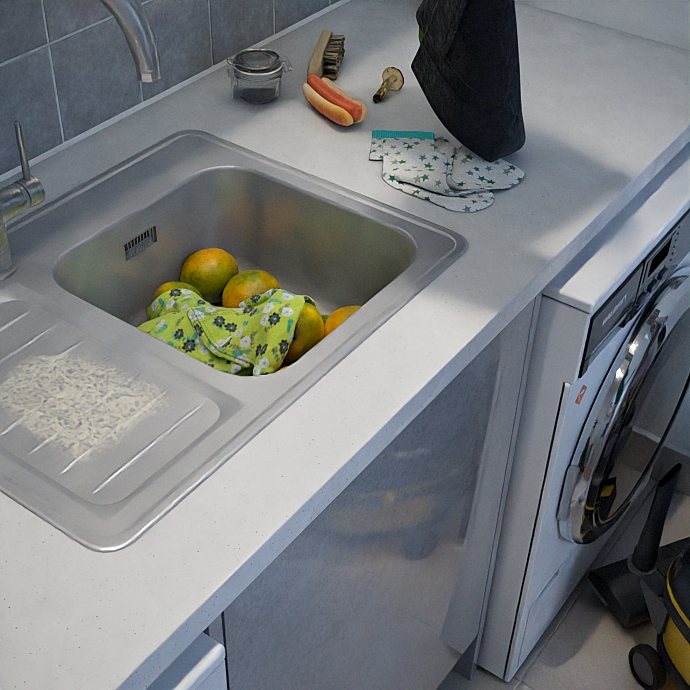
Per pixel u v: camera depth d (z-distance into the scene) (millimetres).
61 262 1271
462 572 1583
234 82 1568
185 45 1595
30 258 1267
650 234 1474
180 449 1041
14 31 1329
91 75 1464
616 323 1484
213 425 1066
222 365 1291
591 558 2054
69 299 1208
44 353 1146
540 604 1830
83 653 857
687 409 2149
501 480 1562
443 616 1592
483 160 1452
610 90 1649
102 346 1157
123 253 1361
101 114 1508
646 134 1544
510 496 1624
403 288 1241
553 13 1872
